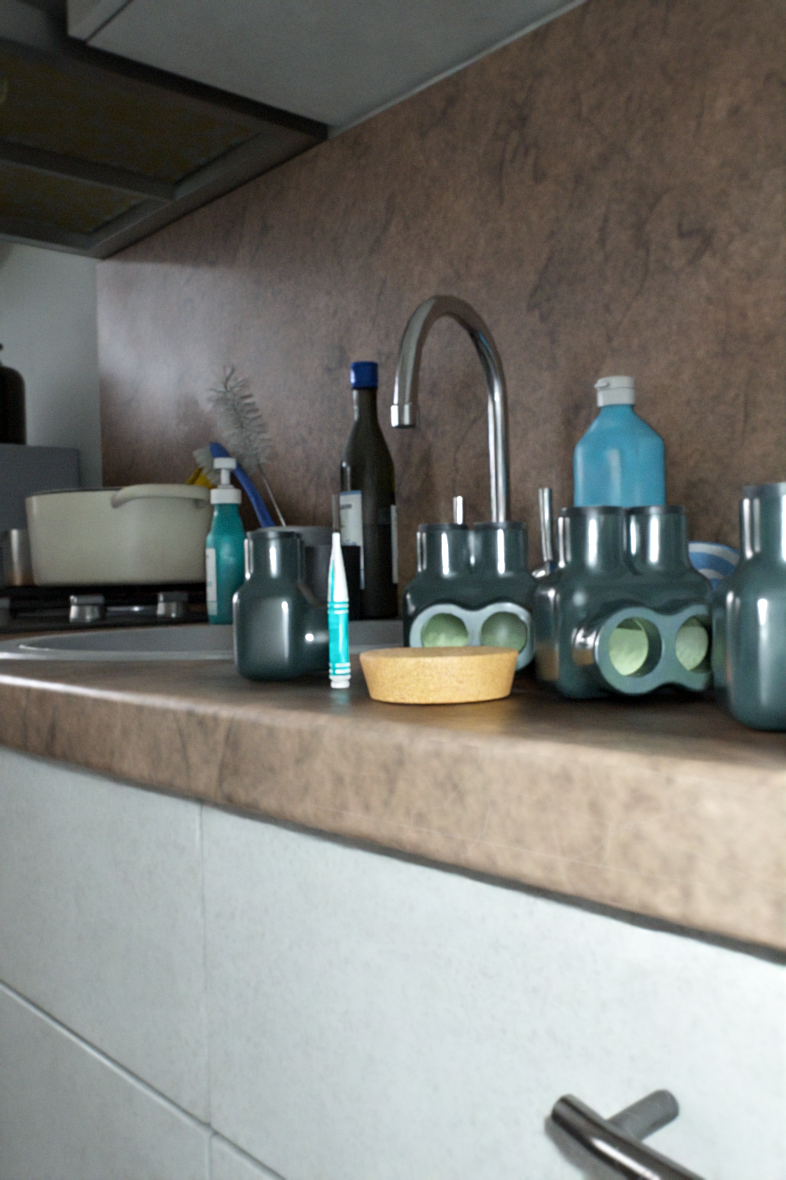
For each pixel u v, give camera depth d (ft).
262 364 4.614
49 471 5.754
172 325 5.184
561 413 3.370
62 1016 1.855
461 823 0.984
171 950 1.556
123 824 1.660
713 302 2.952
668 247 3.057
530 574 1.513
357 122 4.112
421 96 3.814
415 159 3.847
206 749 1.322
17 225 5.308
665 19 3.043
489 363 3.272
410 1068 1.162
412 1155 1.164
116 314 5.619
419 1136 1.154
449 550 1.509
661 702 1.178
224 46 3.522
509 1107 1.052
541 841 0.911
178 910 1.537
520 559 1.511
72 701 1.612
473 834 0.973
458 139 3.680
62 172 4.520
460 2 3.292
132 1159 1.669
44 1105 1.925
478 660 1.209
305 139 4.234
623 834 0.846
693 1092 0.891
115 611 4.446
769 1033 0.837
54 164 4.496
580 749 0.891
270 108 4.066
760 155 2.834
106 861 1.708
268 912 1.363
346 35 3.473
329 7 3.300
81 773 1.769
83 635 3.012
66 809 1.818
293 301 4.430
